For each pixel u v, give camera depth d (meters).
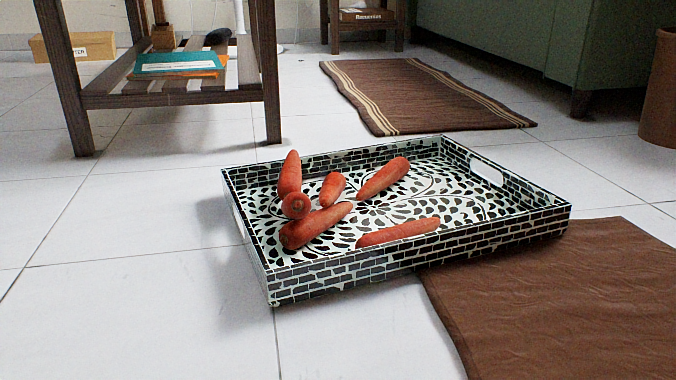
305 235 0.697
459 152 0.959
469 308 0.589
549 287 0.634
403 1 2.176
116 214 0.832
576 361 0.519
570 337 0.552
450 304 0.595
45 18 0.951
